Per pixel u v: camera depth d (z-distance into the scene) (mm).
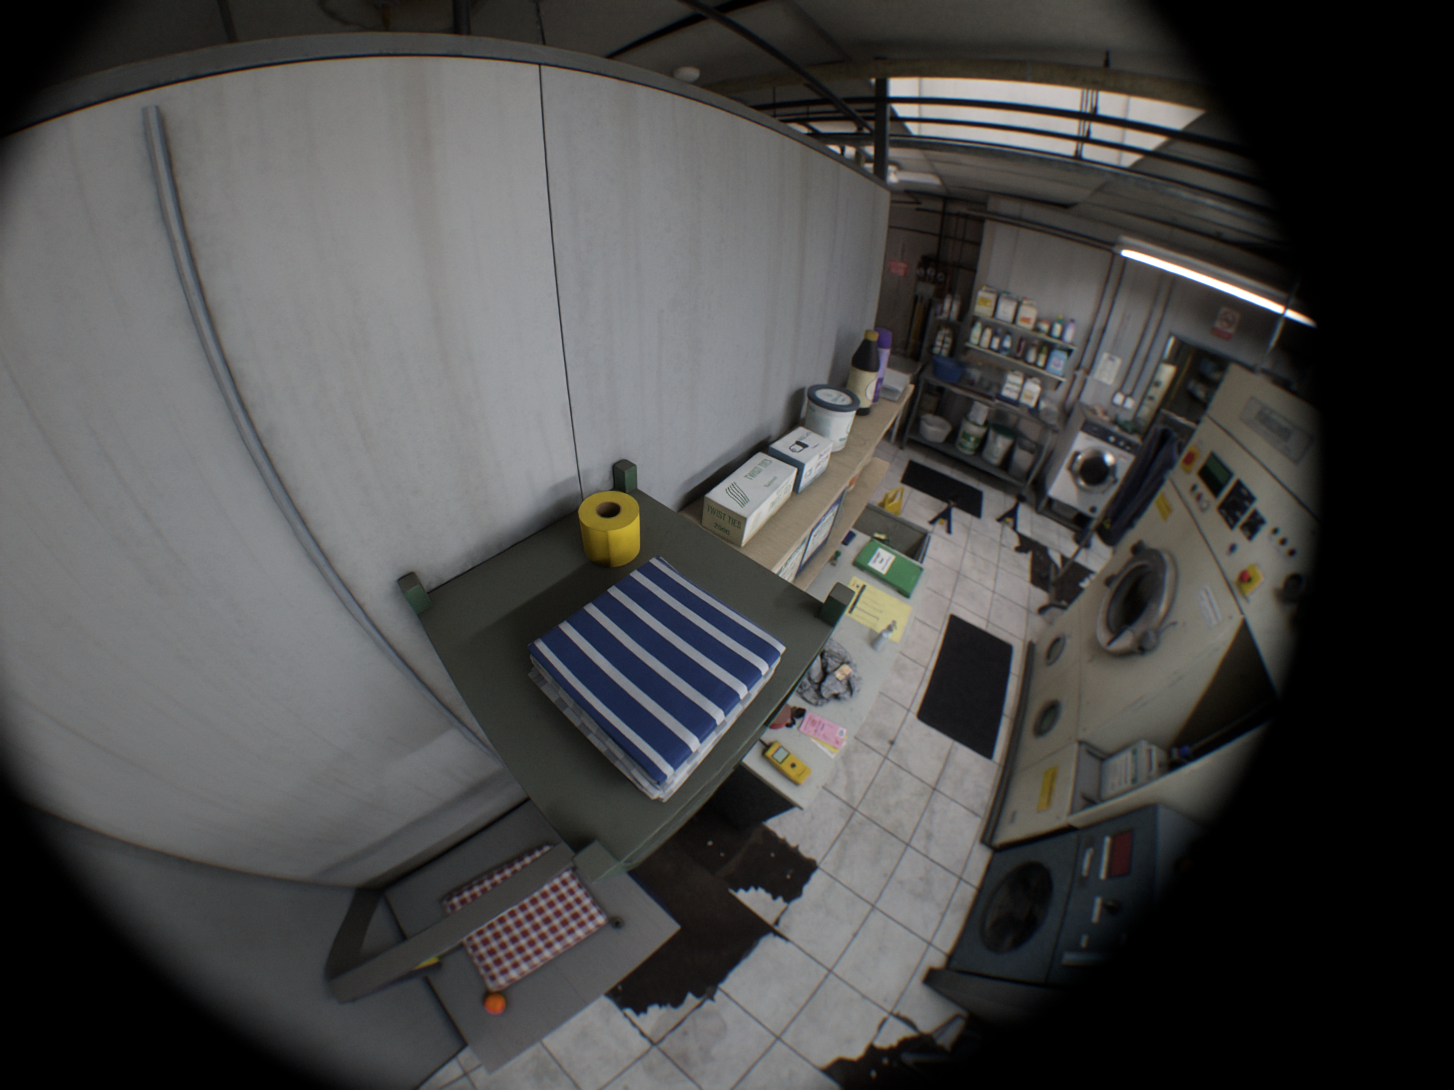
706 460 749
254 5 303
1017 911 467
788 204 622
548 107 297
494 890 442
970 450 3197
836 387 895
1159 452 1108
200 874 222
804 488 778
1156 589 691
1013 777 1019
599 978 457
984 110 1151
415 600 391
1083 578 1909
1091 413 2083
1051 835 608
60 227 84
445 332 339
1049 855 538
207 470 222
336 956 304
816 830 1177
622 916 596
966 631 1869
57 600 126
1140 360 1734
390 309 294
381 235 261
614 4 654
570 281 407
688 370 606
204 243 166
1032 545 2333
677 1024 567
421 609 400
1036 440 2837
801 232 688
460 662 350
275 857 346
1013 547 2358
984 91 1091
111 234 113
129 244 126
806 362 919
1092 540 2183
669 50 940
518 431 441
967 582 2192
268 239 200
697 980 711
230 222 174
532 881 464
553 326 417
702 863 1139
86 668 146
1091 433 2009
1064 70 349
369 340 292
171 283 159
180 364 183
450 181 278
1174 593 612
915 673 1741
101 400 142
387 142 227
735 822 1247
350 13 457
